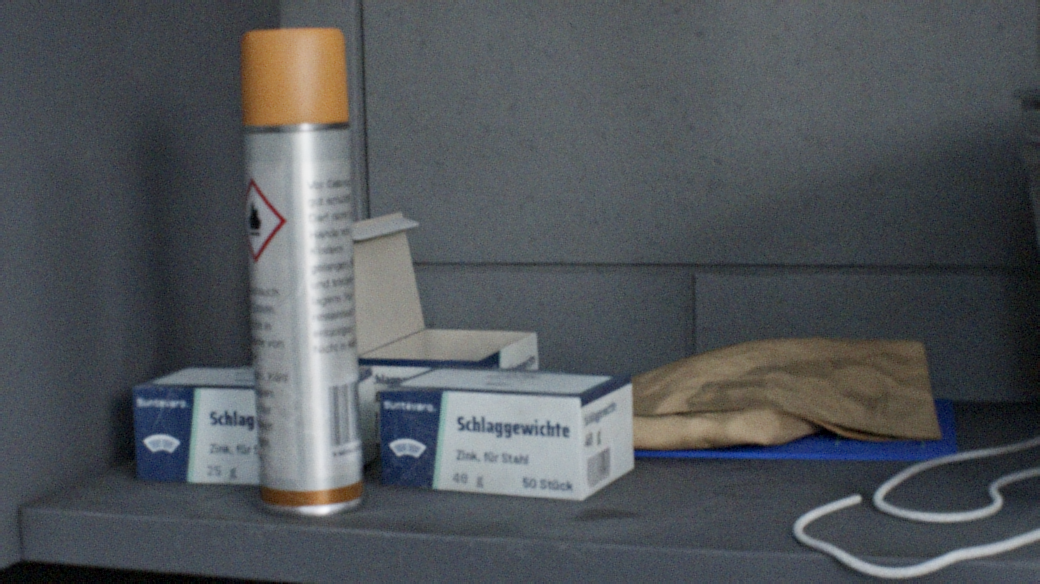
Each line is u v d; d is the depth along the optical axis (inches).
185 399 38.57
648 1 49.02
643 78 49.34
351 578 34.52
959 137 46.90
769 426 39.82
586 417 36.38
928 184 47.31
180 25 43.43
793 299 48.84
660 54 49.11
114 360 40.64
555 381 38.08
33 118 37.23
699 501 35.93
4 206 36.24
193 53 44.12
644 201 49.78
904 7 46.90
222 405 38.38
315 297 35.11
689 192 49.36
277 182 34.78
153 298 42.37
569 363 51.06
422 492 37.42
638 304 50.22
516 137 50.69
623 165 49.84
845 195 48.04
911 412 41.30
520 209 50.93
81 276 39.21
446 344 46.70
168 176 43.00
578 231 50.48
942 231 47.35
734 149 48.82
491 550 33.53
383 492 37.51
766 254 48.91
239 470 38.47
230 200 46.23
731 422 39.69
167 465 38.87
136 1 41.32
